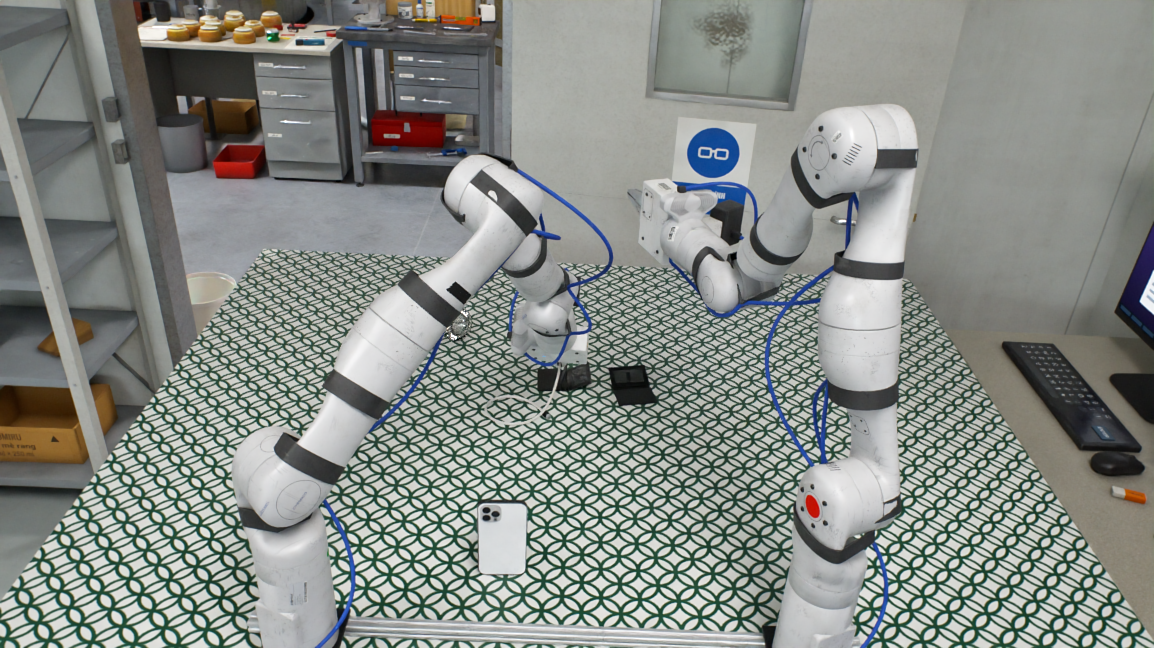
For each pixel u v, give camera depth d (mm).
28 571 1332
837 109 948
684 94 2270
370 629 1249
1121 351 2347
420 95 4784
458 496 1522
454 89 4766
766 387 1860
